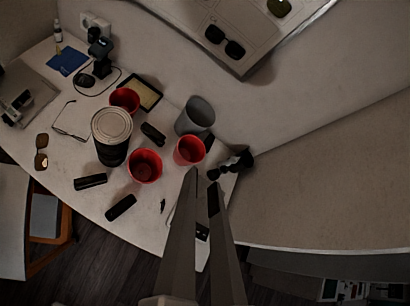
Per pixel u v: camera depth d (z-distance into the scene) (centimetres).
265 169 61.8
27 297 57.4
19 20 26.9
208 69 48.2
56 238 68.4
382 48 20.5
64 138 41.5
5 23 22.9
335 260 85.9
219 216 10.5
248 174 70.1
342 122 39.6
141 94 60.1
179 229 7.4
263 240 42.5
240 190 68.0
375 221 20.4
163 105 64.8
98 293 89.0
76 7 37.7
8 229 27.4
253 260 150.0
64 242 75.7
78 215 101.3
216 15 32.3
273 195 50.2
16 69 33.0
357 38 22.6
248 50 37.3
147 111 58.6
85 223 102.5
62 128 41.7
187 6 32.1
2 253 23.9
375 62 23.8
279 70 39.4
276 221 42.9
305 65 34.8
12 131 31.5
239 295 6.2
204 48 41.0
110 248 106.7
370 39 20.9
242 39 35.4
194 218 8.3
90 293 85.8
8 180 31.1
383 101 28.2
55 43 44.3
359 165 29.2
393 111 24.7
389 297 176.6
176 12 34.3
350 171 30.8
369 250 18.9
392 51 19.3
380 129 27.1
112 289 95.7
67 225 80.2
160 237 49.5
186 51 45.3
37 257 73.5
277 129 56.7
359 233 22.1
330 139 41.2
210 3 30.0
